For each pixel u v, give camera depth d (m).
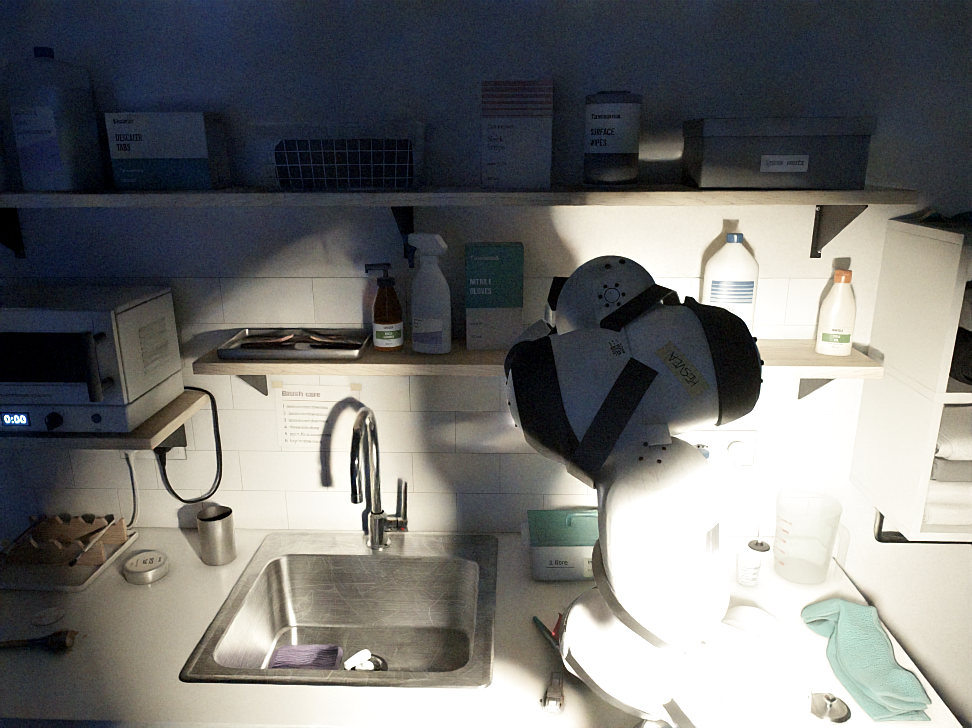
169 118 1.367
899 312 1.460
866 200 1.280
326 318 1.610
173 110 1.504
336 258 1.578
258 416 1.683
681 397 0.607
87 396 1.386
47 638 1.343
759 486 1.684
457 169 1.515
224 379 1.661
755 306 1.565
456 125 1.490
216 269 1.596
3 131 1.529
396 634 1.655
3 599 1.500
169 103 1.500
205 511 1.638
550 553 1.525
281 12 1.442
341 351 1.441
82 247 1.593
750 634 0.743
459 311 1.594
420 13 1.433
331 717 1.185
